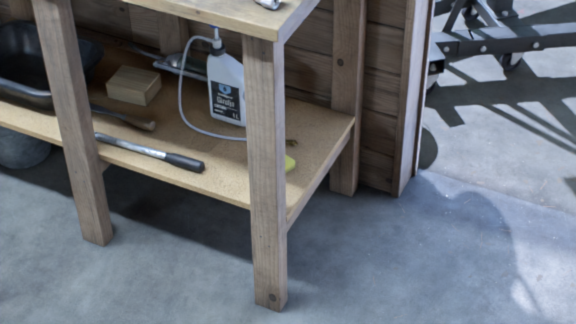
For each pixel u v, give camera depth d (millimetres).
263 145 2117
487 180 2835
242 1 1941
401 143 2650
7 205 2786
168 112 2612
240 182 2400
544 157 2908
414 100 2623
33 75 2742
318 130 2546
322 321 2452
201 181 2405
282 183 2210
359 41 2436
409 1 2358
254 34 1898
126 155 2482
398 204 2765
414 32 2418
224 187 2387
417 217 2725
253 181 2205
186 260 2615
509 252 2620
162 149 2498
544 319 2446
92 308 2494
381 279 2554
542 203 2760
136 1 1988
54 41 2220
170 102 2645
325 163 2465
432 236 2669
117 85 2626
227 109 2535
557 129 3005
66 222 2730
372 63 2534
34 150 2872
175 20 2676
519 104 3101
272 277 2393
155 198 2799
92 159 2465
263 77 1993
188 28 2758
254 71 1994
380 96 2591
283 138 2132
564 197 2777
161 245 2658
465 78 3209
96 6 2873
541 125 3021
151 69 2761
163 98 2659
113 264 2608
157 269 2592
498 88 3165
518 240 2653
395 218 2723
